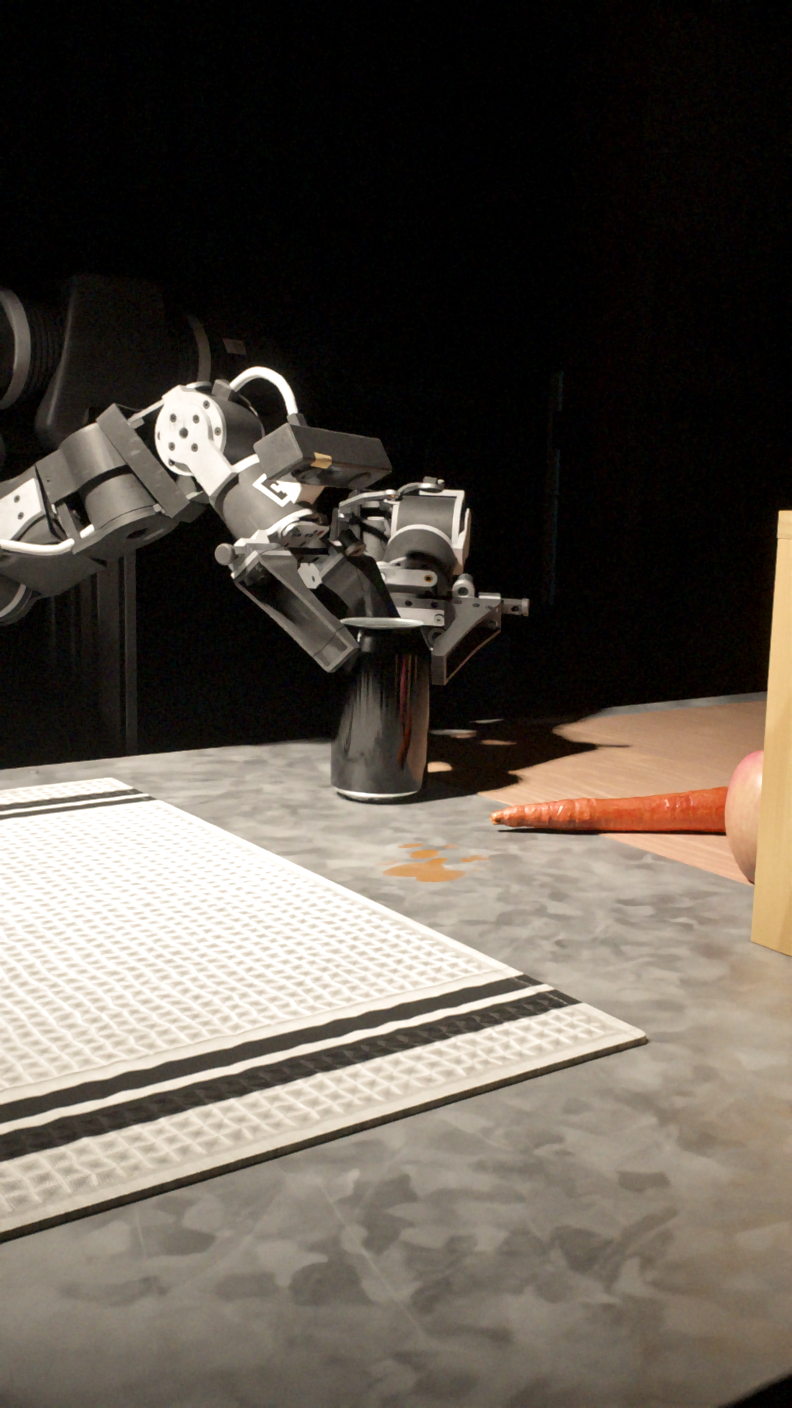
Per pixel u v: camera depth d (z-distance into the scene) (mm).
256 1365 332
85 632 1215
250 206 9509
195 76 9149
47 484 965
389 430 10421
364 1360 335
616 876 747
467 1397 322
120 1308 354
